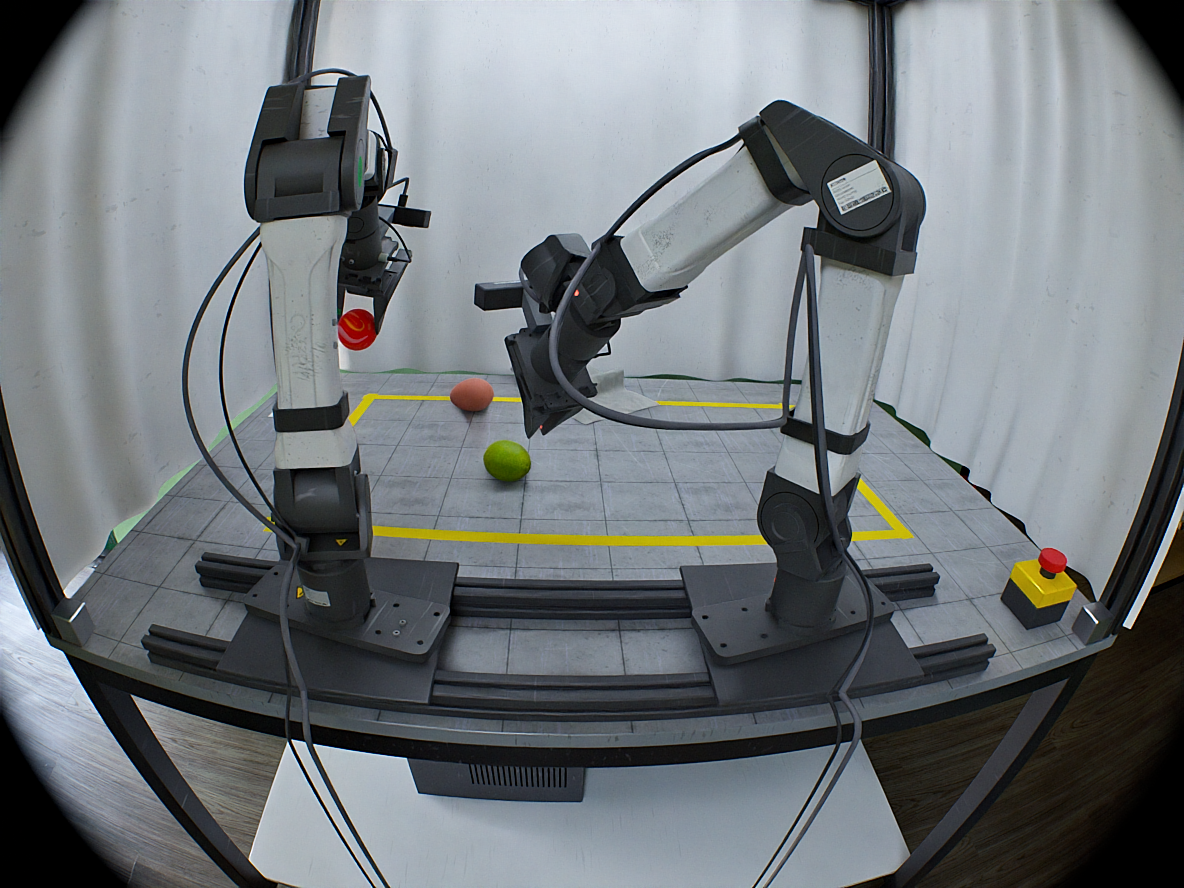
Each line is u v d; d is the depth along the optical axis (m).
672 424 0.434
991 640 0.529
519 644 0.545
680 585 0.596
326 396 0.437
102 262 0.548
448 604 0.539
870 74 1.065
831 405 0.442
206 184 0.802
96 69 0.431
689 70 1.096
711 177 0.460
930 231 1.019
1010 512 0.788
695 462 0.936
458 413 1.077
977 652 0.475
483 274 1.221
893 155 1.124
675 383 1.291
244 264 0.979
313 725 0.451
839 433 0.441
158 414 0.734
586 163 1.157
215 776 1.085
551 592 0.577
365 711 0.442
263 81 0.907
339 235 0.419
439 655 0.521
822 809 0.959
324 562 0.460
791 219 1.215
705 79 1.104
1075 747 1.156
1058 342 0.679
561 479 0.865
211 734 1.210
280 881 0.704
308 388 0.429
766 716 0.464
